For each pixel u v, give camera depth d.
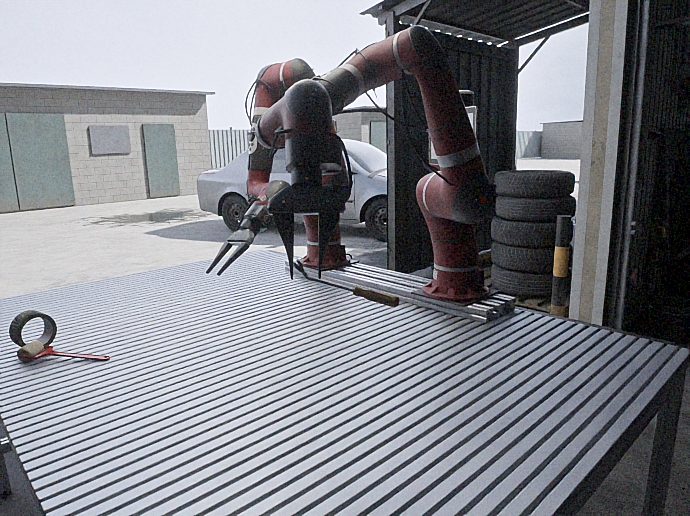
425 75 1.151
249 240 1.477
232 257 1.459
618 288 2.992
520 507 0.691
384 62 1.201
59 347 1.318
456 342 1.283
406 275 1.804
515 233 3.550
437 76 1.151
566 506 0.704
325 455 0.826
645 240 3.455
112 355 1.258
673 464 1.930
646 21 2.640
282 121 0.950
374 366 1.166
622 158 2.855
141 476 0.781
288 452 0.843
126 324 1.494
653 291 3.780
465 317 1.456
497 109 5.468
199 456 0.836
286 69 1.582
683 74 3.447
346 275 1.824
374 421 0.939
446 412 0.949
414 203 4.666
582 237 3.023
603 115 2.816
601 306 3.007
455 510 0.690
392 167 4.296
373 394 1.028
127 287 1.897
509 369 1.120
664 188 3.345
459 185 1.239
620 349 1.204
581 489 0.738
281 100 0.956
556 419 0.910
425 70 1.147
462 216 1.284
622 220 2.884
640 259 3.416
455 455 0.815
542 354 1.193
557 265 3.228
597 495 1.780
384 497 0.724
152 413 0.974
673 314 3.004
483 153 5.364
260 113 1.673
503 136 5.637
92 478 0.779
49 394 1.057
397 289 1.640
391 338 1.323
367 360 1.195
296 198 0.901
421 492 0.732
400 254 4.502
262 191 1.589
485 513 0.682
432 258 4.999
